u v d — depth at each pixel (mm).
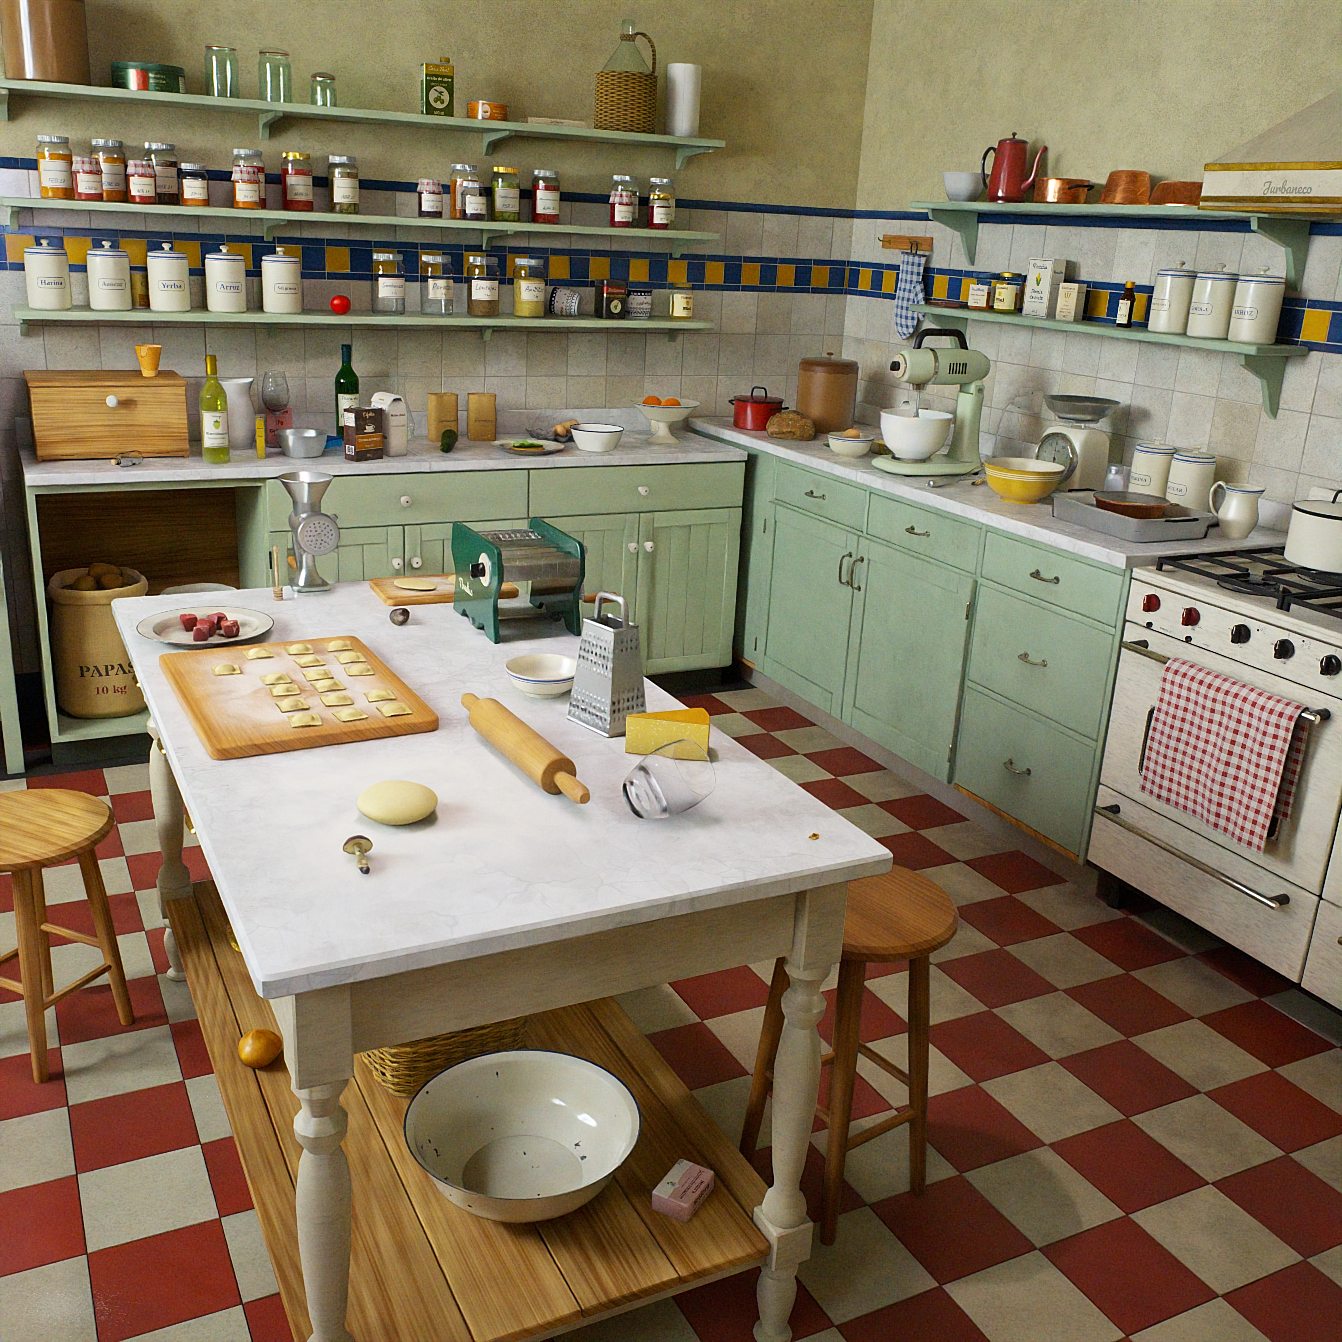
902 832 3722
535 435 4471
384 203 4213
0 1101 2431
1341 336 3268
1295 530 3077
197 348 4094
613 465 4315
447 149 4257
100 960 2895
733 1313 2044
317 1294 1584
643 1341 1984
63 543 4069
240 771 1862
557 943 1599
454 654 2402
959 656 3664
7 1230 2131
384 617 2597
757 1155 2395
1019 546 3436
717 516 4526
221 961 2544
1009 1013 2877
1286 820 2761
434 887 1571
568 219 4496
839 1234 2217
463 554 2576
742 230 4796
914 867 3520
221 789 1802
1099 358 3977
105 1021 2683
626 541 4398
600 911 1540
